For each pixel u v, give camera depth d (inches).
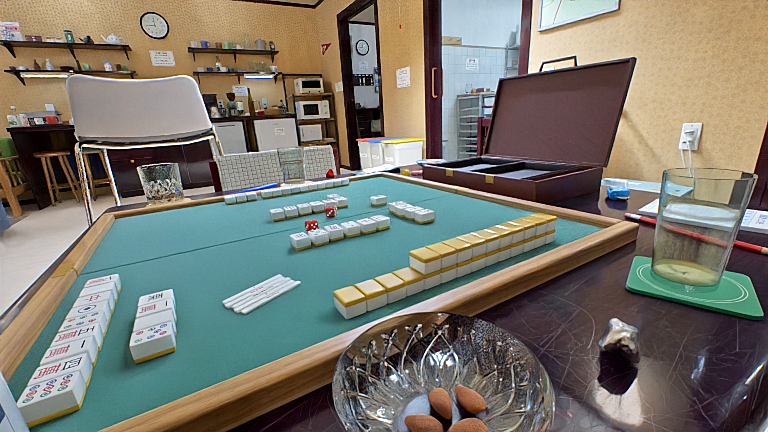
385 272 14.00
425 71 120.89
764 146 53.03
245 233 20.09
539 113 32.19
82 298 11.94
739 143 55.71
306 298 12.31
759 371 8.48
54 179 150.73
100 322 10.53
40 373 8.28
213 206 27.38
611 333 8.81
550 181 23.54
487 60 165.58
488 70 167.37
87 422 7.55
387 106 148.78
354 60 239.40
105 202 148.99
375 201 24.27
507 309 11.68
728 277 12.63
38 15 142.79
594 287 12.76
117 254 17.85
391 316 10.18
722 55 55.40
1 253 90.44
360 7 154.96
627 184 62.44
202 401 7.43
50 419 7.63
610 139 26.49
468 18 154.33
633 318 10.80
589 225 18.11
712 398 7.76
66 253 19.75
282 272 14.56
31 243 97.45
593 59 72.45
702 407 7.54
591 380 8.46
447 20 149.05
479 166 35.37
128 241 19.86
